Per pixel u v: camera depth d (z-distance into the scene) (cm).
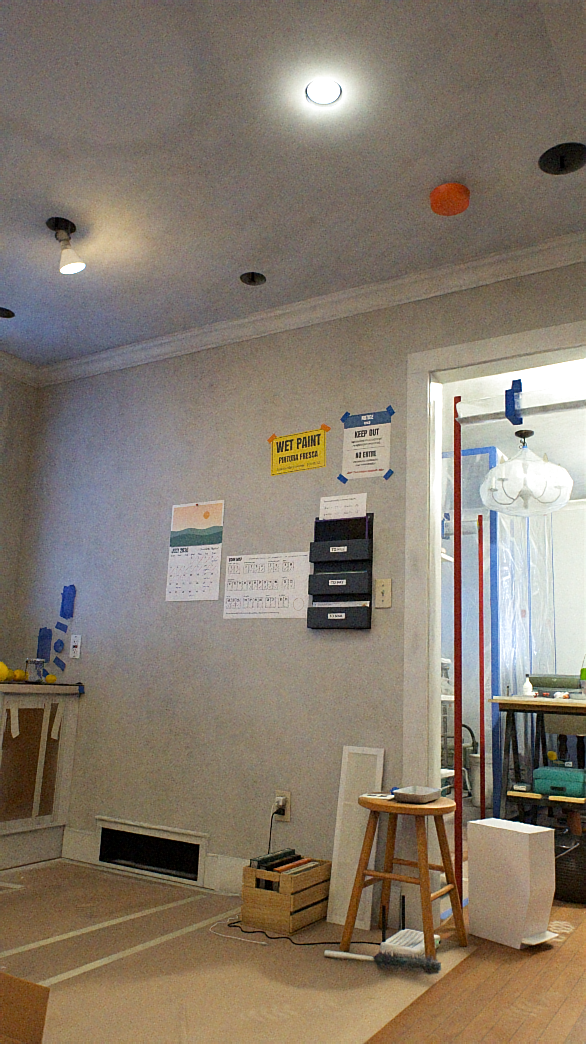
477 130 235.0
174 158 253.4
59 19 201.5
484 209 273.2
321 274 320.9
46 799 353.6
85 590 387.6
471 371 308.0
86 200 277.7
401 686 291.9
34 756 349.5
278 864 279.5
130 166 258.2
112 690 365.4
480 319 305.2
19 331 386.3
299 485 333.8
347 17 197.3
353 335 334.8
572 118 228.5
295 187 265.5
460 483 310.3
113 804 351.5
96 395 412.2
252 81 219.6
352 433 325.1
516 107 225.1
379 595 303.3
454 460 313.8
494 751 493.0
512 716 474.4
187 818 329.5
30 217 289.5
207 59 212.5
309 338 346.7
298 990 214.2
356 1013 200.7
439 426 316.0
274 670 321.9
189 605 351.7
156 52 210.8
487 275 305.6
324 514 323.8
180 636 350.9
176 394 382.1
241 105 228.9
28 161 257.9
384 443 316.1
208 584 348.1
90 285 337.9
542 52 205.5
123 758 353.8
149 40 206.9
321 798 299.6
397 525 306.0
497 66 210.7
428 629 290.6
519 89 218.4
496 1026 197.0
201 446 367.0
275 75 217.1
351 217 281.1
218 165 255.9
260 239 297.5
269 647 325.3
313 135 240.1
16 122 239.9
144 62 214.3
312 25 200.1
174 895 303.5
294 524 331.1
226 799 321.4
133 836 353.5
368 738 294.5
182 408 378.2
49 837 356.4
